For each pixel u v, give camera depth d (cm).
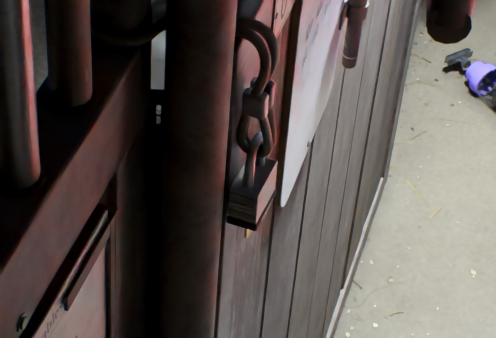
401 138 277.3
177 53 88.2
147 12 89.2
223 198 101.4
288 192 130.5
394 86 232.2
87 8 79.9
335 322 226.5
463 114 284.7
